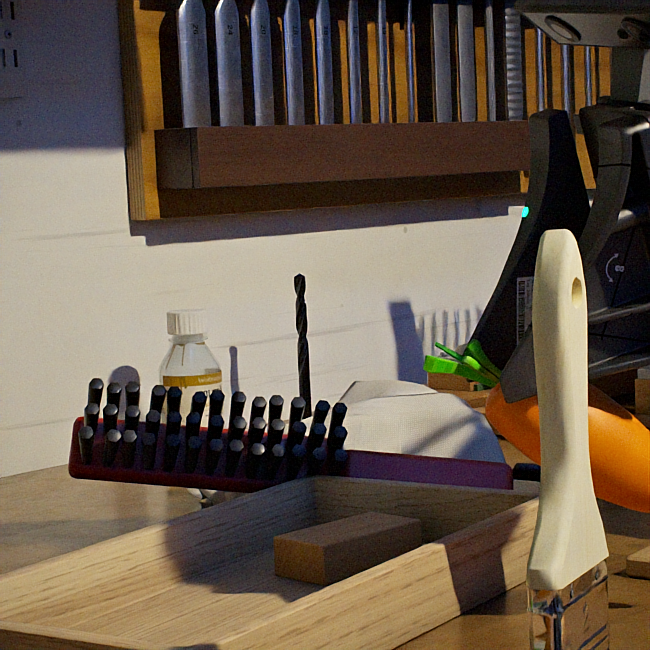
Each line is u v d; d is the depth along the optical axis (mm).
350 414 986
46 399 1179
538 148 732
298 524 889
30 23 1159
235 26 1236
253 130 1224
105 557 760
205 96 1217
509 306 727
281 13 1307
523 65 1536
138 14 1202
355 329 1412
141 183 1213
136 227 1234
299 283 1238
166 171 1211
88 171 1199
